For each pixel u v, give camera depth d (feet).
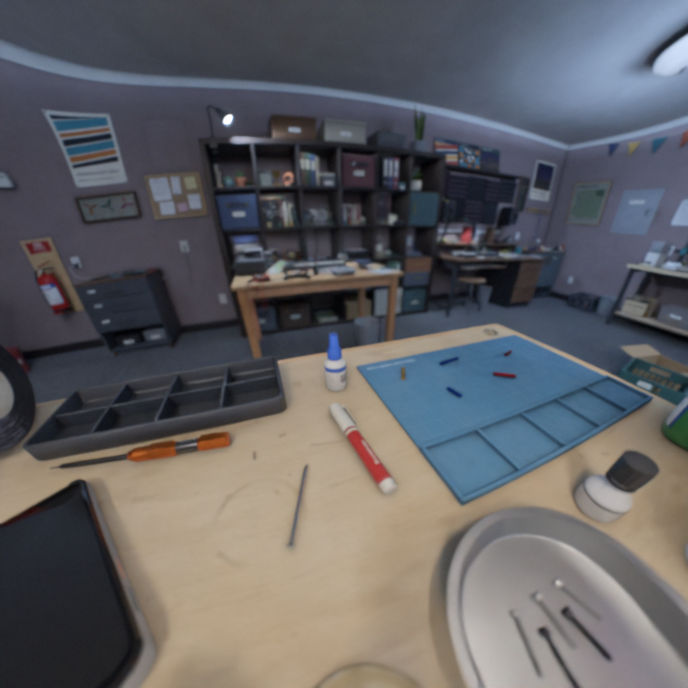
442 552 0.470
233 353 6.958
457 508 0.555
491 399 0.904
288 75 5.350
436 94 6.373
